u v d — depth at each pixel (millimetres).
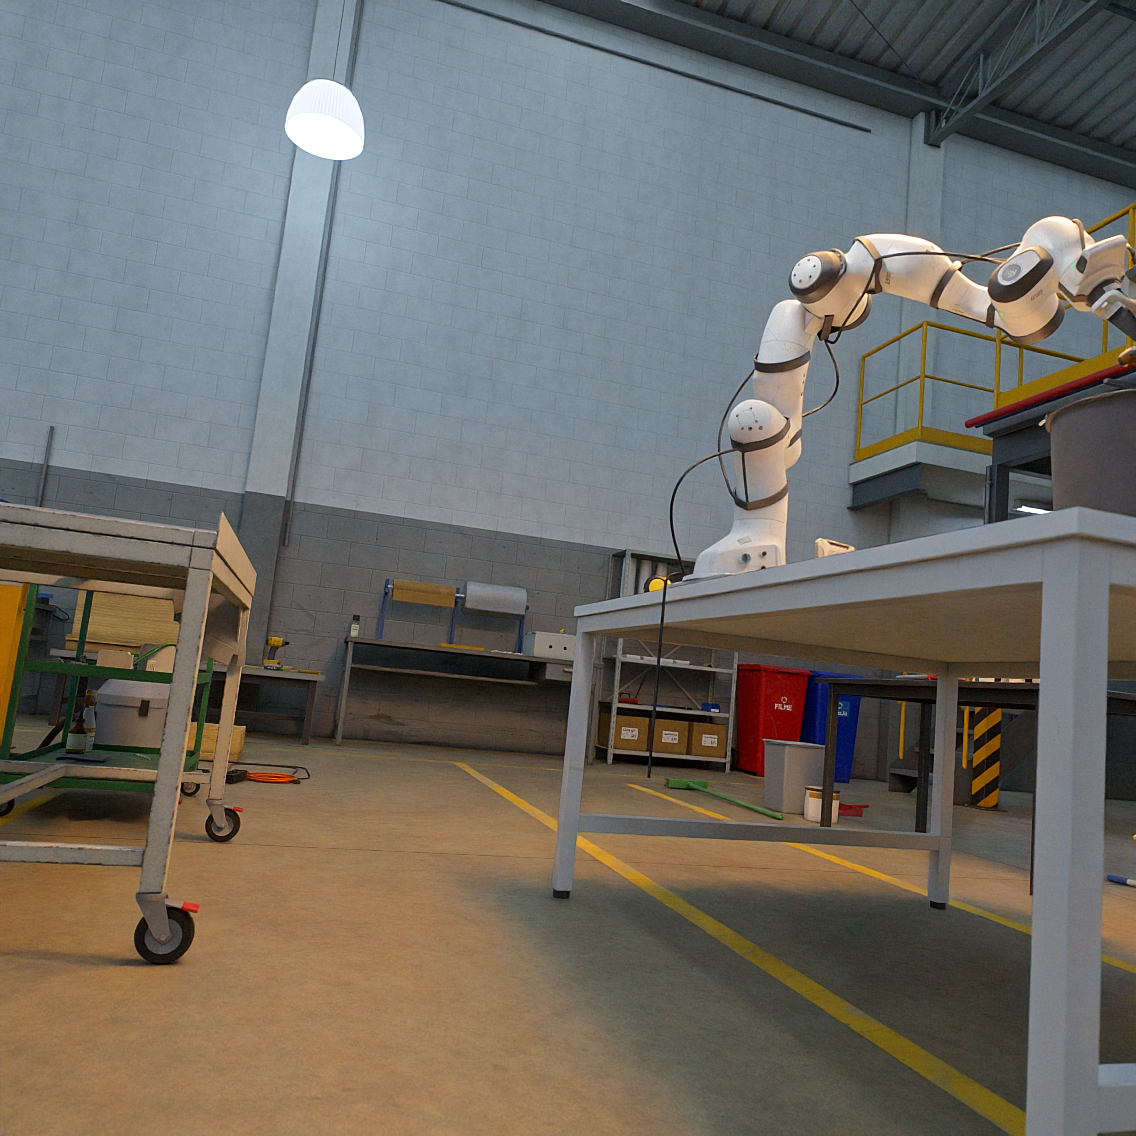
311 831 3018
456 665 7529
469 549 7655
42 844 1560
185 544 1661
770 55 8737
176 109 7308
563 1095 1234
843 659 2737
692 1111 1224
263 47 7560
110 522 1628
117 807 3107
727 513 8389
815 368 8816
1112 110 9483
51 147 7010
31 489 6742
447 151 7940
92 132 7107
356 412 7491
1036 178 9862
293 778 4205
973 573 1067
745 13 8609
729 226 8690
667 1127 1171
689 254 8535
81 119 7093
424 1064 1288
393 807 3748
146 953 1581
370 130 7757
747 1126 1196
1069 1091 863
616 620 2231
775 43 8682
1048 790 923
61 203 6992
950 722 2835
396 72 7875
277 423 7155
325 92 6494
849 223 9095
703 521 8310
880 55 8983
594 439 8078
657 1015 1584
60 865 2224
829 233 9014
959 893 3064
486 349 7868
